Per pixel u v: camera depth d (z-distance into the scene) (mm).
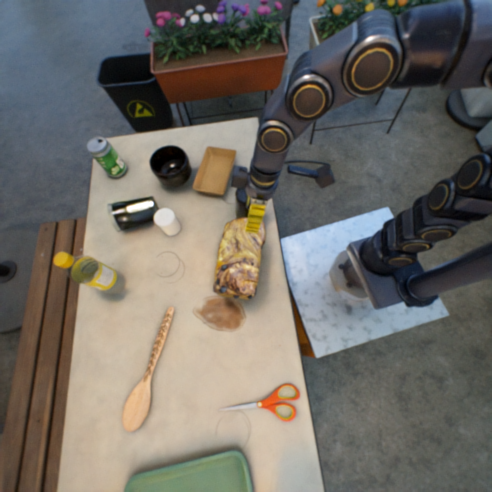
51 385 910
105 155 755
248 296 587
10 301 1378
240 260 574
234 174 368
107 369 649
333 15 1199
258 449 573
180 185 791
